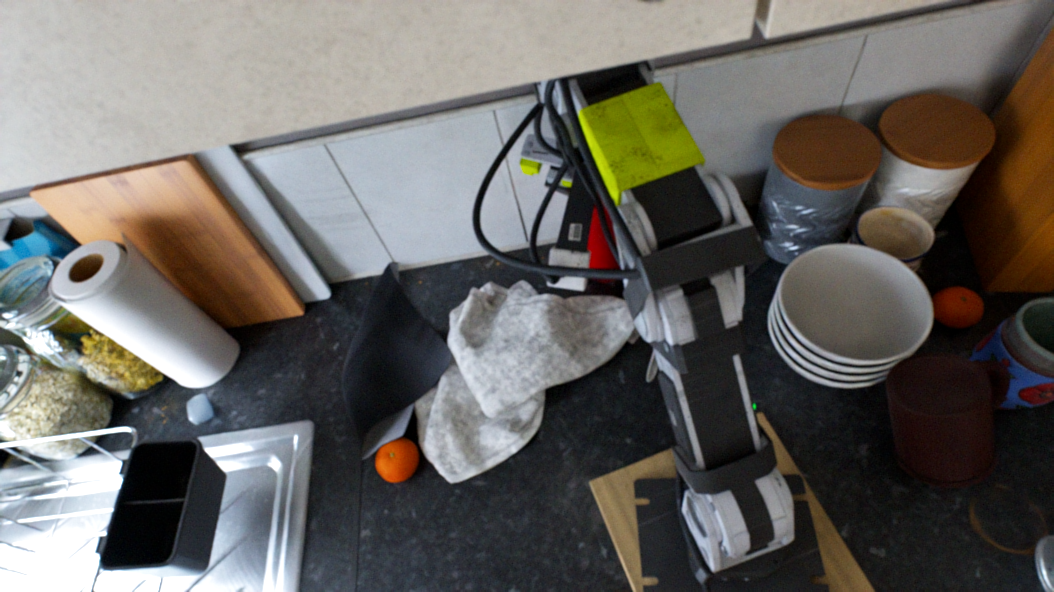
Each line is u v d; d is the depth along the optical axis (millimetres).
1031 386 588
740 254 385
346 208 787
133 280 683
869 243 737
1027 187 652
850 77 690
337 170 730
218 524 745
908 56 673
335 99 280
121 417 843
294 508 726
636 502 657
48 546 734
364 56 263
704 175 412
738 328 437
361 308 878
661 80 666
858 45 654
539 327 748
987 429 553
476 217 482
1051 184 614
